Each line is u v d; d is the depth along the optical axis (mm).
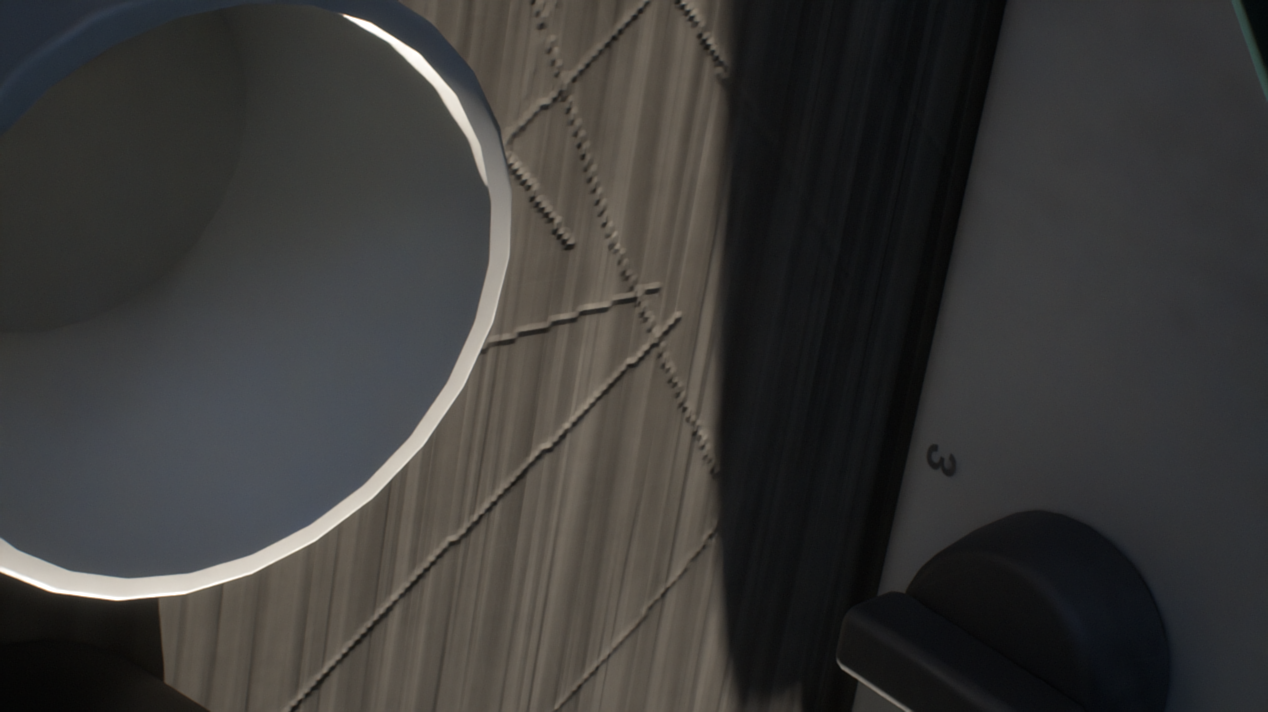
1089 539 373
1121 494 372
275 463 311
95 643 351
